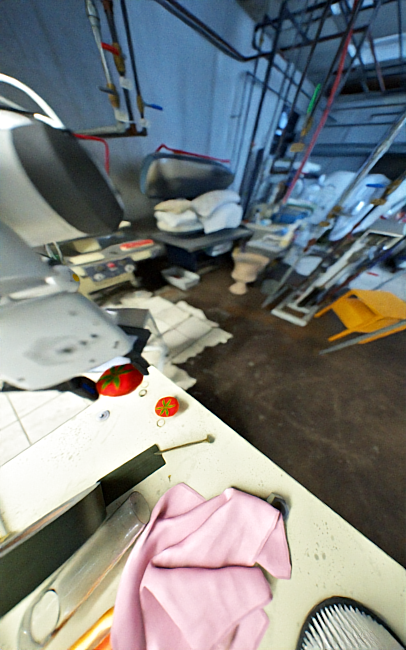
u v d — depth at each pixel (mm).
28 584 158
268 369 1337
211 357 1400
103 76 1220
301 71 2253
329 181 3138
